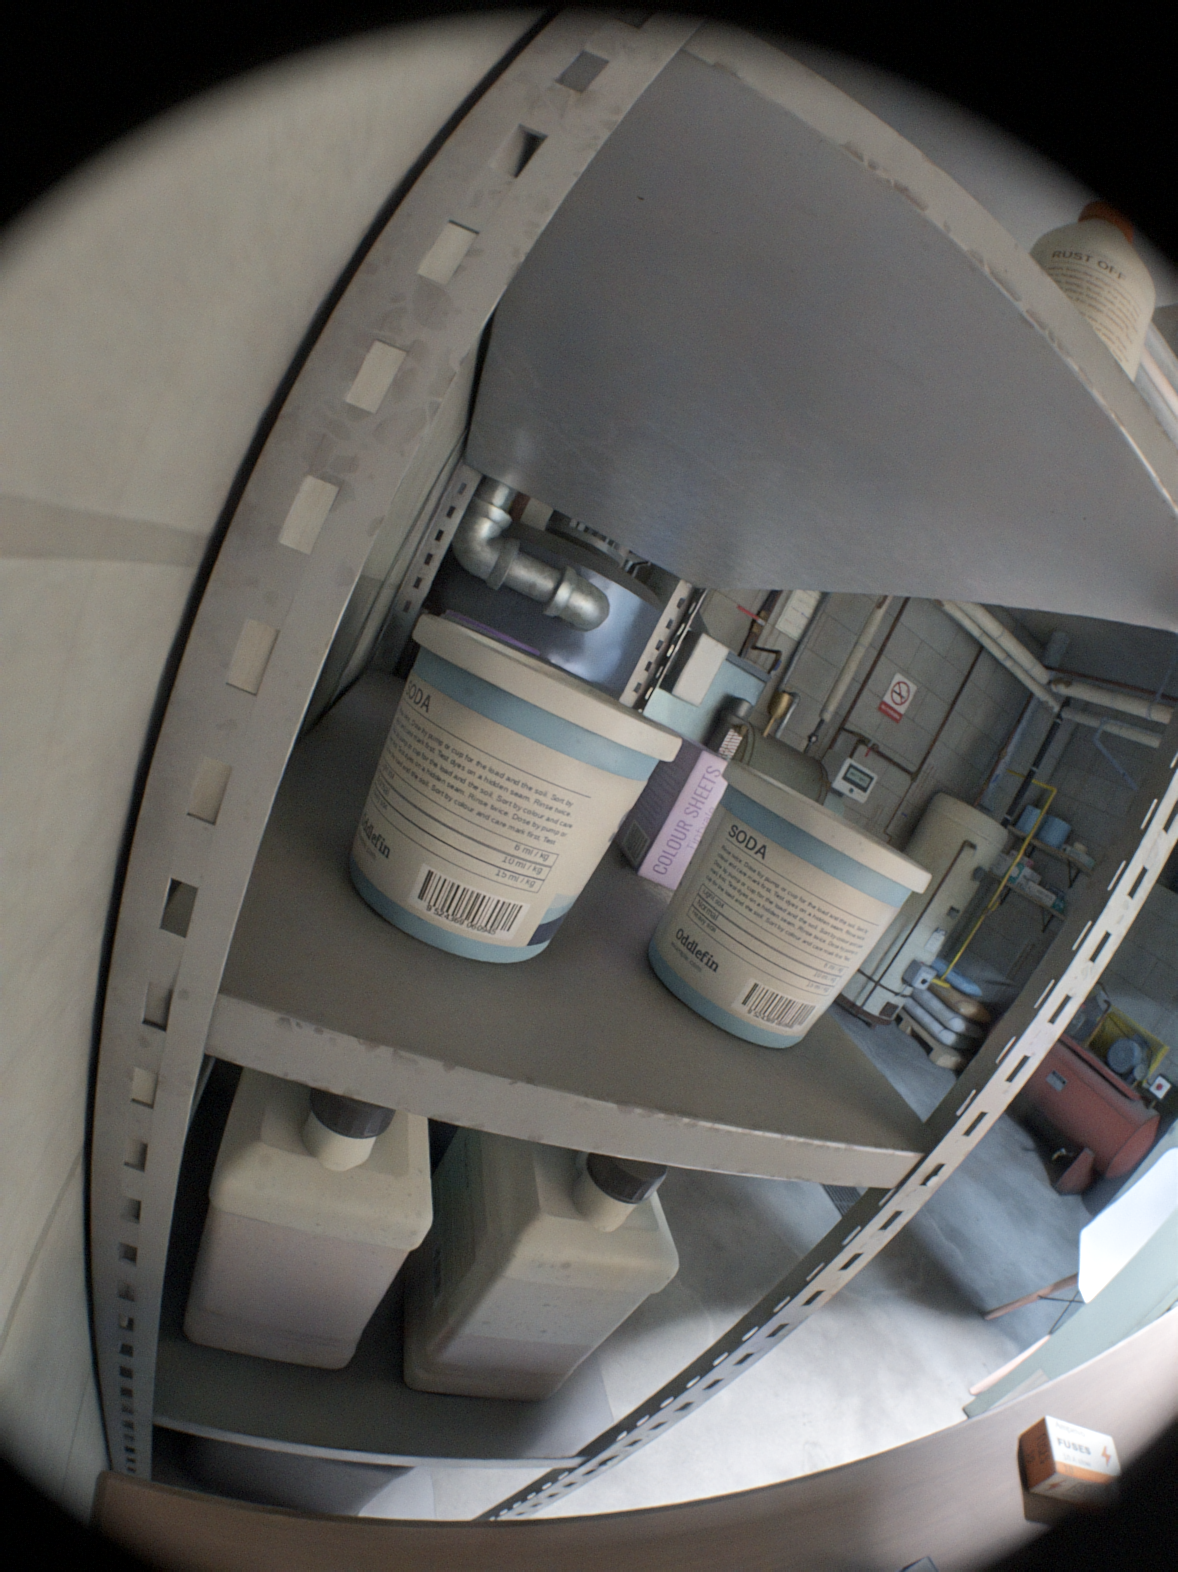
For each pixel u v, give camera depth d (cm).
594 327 32.2
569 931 36.8
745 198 16.6
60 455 6.6
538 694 23.4
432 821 26.0
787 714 320.0
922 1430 106.7
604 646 118.6
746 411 34.8
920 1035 406.7
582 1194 38.3
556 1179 40.1
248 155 5.8
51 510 7.1
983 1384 120.0
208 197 5.8
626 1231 38.3
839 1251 31.9
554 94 10.4
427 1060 21.0
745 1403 105.9
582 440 54.4
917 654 351.2
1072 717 310.4
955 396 22.3
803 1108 29.4
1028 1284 177.9
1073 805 384.4
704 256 21.4
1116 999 312.5
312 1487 47.6
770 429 35.6
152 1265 22.4
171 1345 34.3
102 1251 21.7
